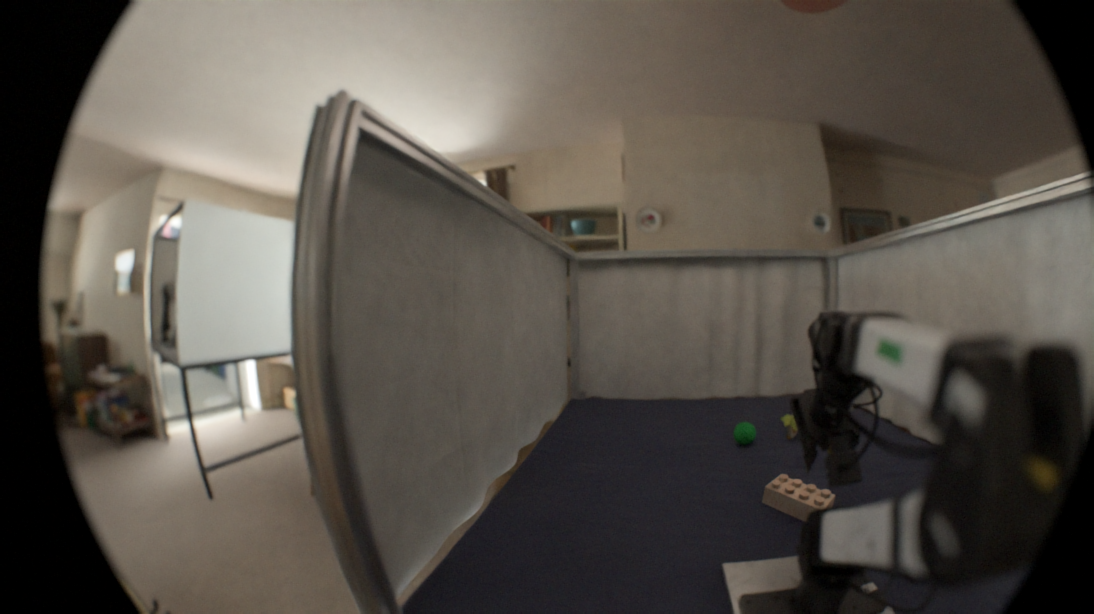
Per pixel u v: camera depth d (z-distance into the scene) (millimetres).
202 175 1711
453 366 496
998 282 323
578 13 1076
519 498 571
